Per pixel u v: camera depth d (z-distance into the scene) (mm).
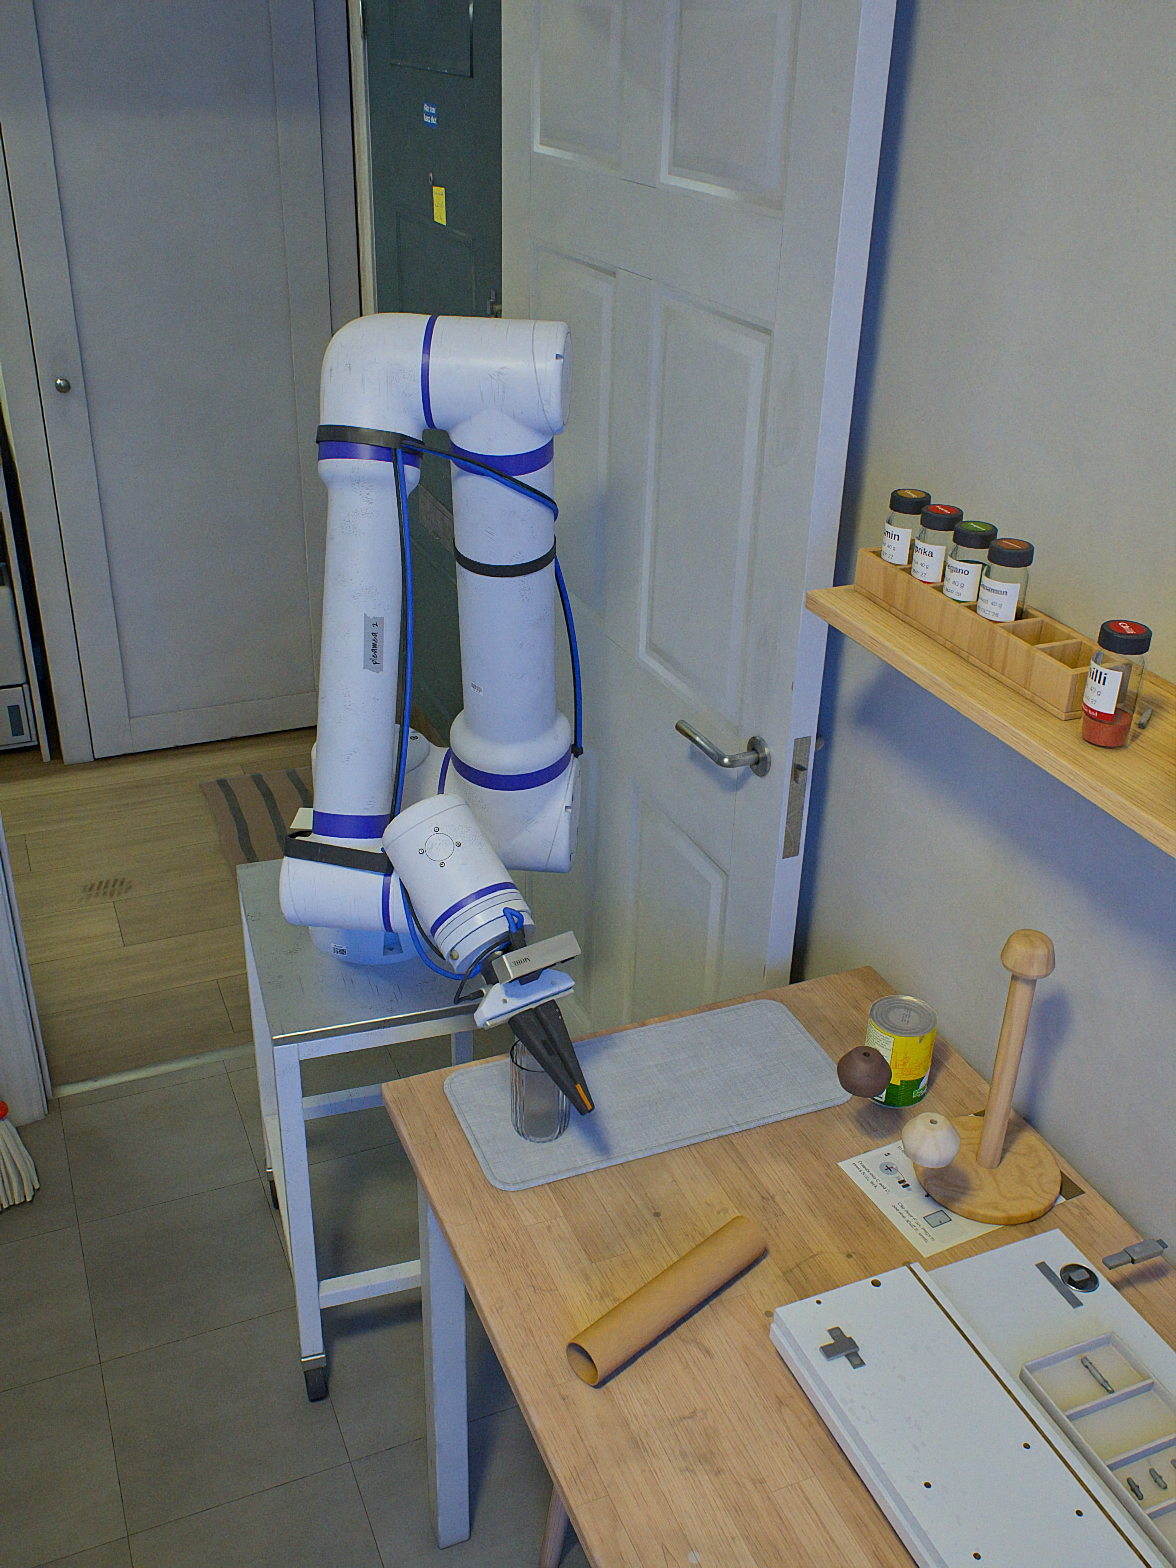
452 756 1897
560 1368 1324
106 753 3939
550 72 2057
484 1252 1444
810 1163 1567
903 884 1821
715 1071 1692
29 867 3465
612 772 2292
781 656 1767
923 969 1810
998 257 1472
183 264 3483
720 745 1950
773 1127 1615
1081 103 1335
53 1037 2908
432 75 2940
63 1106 2731
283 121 3423
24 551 4142
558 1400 1294
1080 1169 1588
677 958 2197
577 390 2162
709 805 2010
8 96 3189
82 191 3332
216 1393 2182
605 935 2438
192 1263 2403
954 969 1748
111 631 3797
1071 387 1406
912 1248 1463
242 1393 2183
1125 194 1304
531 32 2088
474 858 1498
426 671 3707
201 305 3539
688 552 1938
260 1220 2490
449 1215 1487
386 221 3394
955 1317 1301
